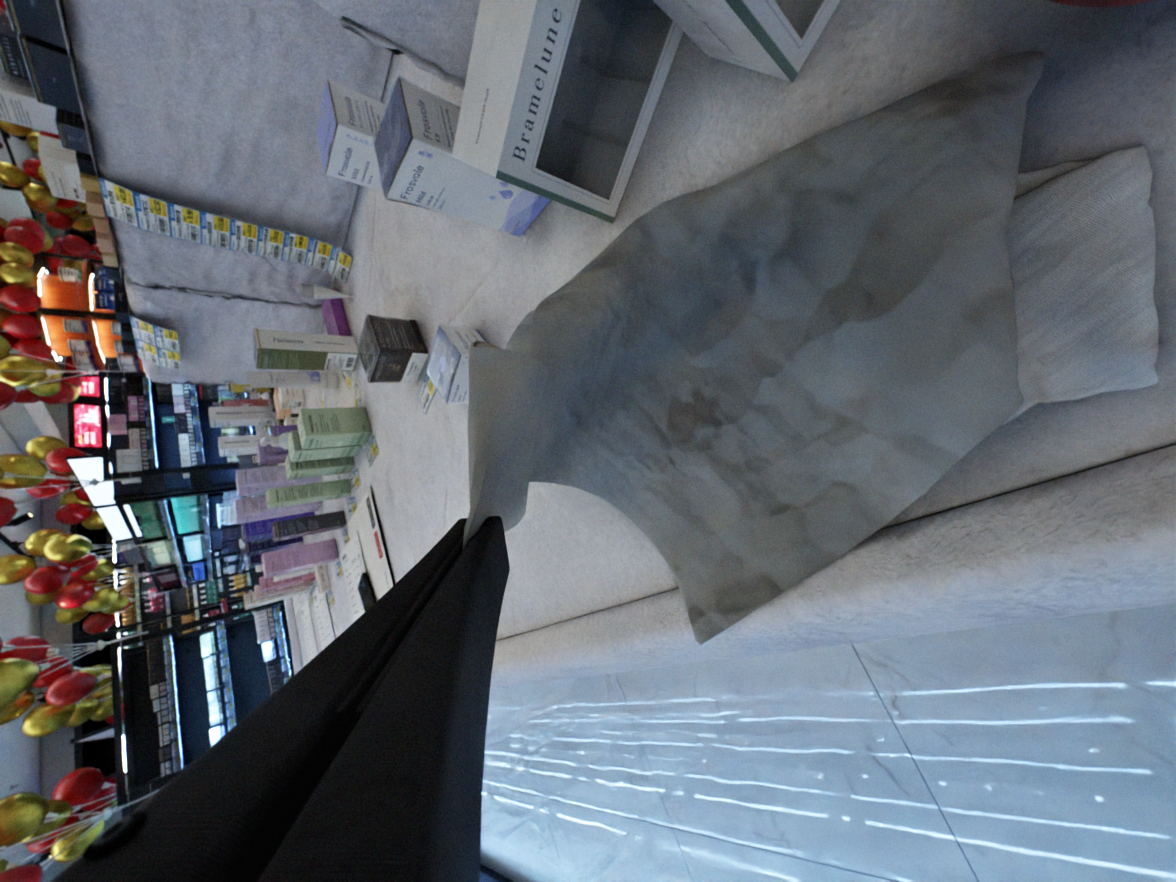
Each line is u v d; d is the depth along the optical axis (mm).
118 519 3909
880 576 210
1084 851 690
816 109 231
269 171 707
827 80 226
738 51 236
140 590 6278
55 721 2952
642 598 362
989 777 769
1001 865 766
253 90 606
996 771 761
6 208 6116
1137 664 635
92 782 2941
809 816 1014
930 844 842
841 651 933
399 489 754
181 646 2772
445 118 325
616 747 1494
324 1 349
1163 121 152
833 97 225
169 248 759
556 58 249
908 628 241
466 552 83
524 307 439
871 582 212
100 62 528
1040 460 181
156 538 3708
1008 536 178
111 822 5268
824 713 970
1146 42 153
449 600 66
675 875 1341
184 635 2782
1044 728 712
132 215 677
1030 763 728
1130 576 160
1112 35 159
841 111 223
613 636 352
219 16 529
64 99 564
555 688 1735
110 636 5688
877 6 208
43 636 5619
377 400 801
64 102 566
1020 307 176
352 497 979
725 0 188
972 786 787
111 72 539
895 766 875
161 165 644
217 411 1680
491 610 81
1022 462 185
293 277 907
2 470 2332
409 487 717
